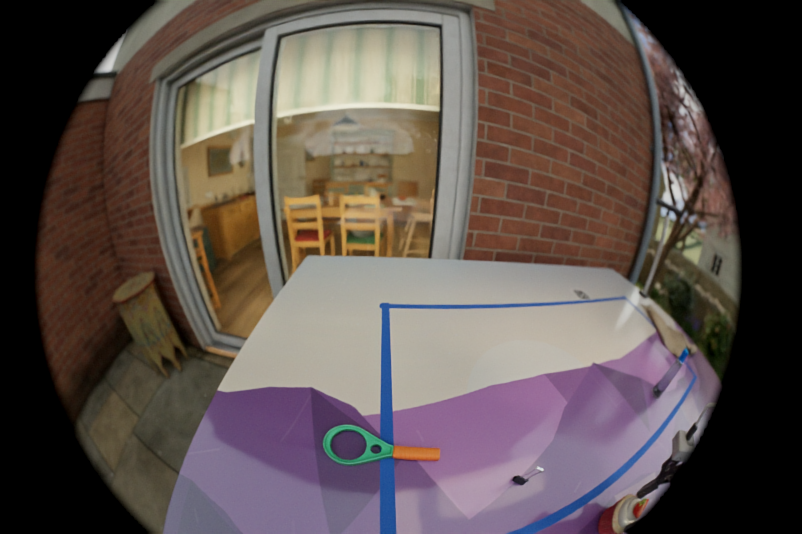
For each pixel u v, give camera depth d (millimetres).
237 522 89
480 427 253
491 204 823
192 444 163
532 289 616
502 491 155
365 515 143
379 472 200
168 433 603
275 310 491
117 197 720
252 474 163
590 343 376
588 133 617
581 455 159
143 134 571
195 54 441
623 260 897
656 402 150
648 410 150
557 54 450
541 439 211
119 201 738
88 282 572
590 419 209
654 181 582
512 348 398
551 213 819
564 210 806
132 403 598
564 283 655
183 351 1147
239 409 250
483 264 774
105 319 763
